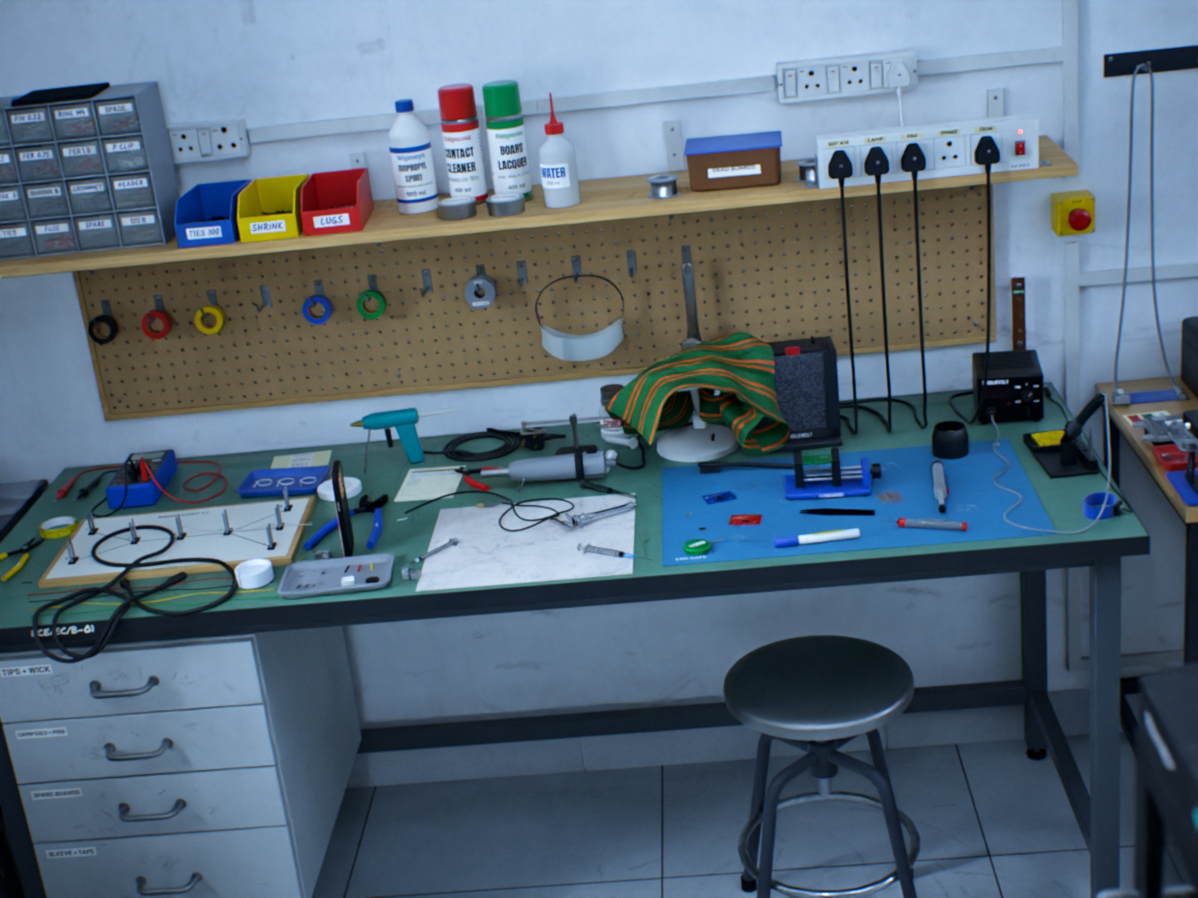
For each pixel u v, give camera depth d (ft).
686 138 10.164
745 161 9.531
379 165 10.289
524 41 9.998
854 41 9.929
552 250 10.385
